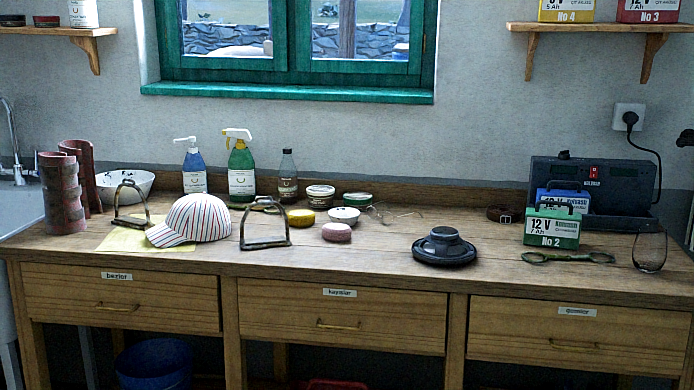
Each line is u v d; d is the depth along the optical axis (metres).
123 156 2.364
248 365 2.552
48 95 2.338
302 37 2.249
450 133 2.153
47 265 1.837
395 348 1.767
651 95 2.023
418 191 2.196
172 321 1.829
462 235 1.936
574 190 2.023
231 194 2.212
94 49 2.237
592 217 1.966
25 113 2.373
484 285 1.640
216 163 2.315
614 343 1.642
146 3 2.271
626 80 2.021
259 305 1.770
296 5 2.220
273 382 2.444
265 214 2.103
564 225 1.816
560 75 2.045
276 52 2.279
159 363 2.312
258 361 2.539
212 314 1.802
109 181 2.288
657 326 1.612
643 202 2.017
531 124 2.104
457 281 1.648
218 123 2.269
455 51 2.072
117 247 1.827
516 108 2.096
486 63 2.068
